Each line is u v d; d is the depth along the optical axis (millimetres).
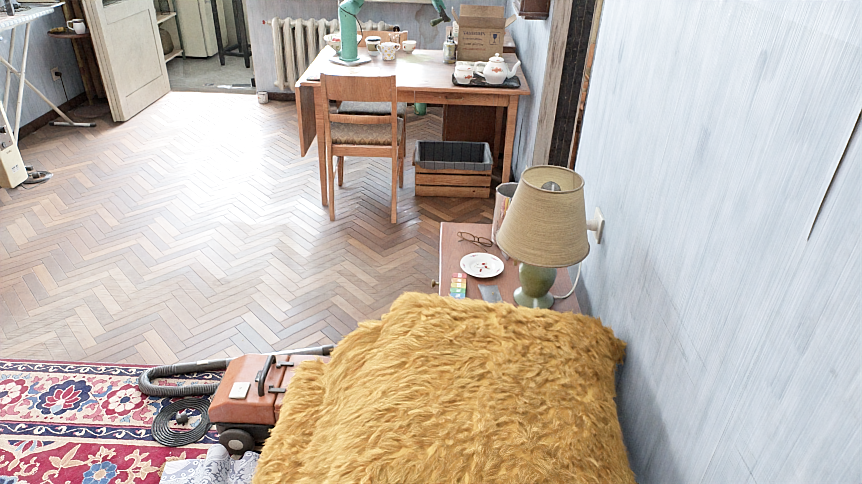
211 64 5946
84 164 3813
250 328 2479
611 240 1625
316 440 1356
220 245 3029
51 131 4276
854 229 688
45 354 2304
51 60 4436
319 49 4821
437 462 1004
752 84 927
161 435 1975
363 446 1084
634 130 1474
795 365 788
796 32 817
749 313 907
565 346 1270
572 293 1781
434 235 3188
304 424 1517
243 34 5703
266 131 4419
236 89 5271
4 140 3242
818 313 746
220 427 1889
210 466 1765
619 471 1066
